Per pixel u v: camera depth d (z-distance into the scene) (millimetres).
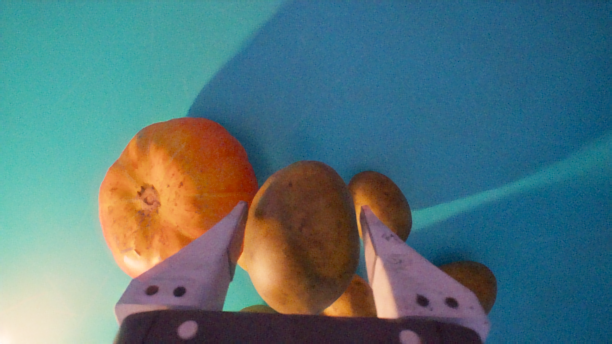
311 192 180
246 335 100
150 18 399
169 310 108
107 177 342
